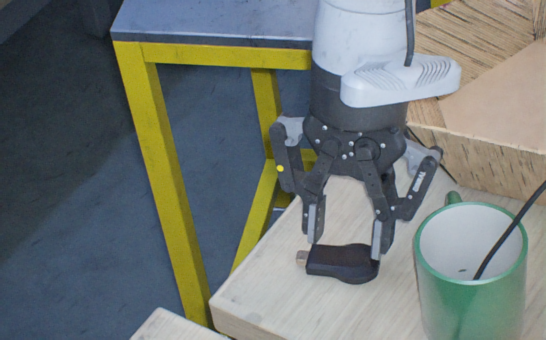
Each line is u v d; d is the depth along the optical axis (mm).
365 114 973
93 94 2621
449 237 1011
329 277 1082
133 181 2430
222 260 2265
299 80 2573
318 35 965
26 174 2480
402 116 993
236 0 1440
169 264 2274
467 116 1188
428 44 1189
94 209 2391
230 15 1423
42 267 2306
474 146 1034
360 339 1033
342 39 947
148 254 2296
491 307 956
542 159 1010
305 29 1390
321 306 1061
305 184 1056
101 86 2635
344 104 971
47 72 2688
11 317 2233
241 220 2326
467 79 1217
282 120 1041
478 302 950
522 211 959
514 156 1023
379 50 947
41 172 2479
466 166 1080
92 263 2298
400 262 1084
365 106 920
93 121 2563
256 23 1407
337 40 950
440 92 939
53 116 2589
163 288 2236
